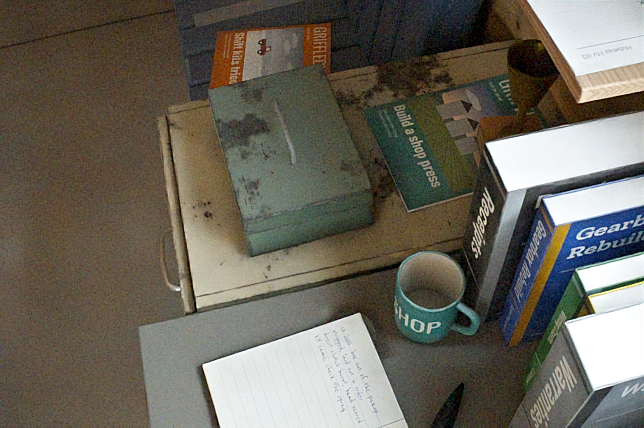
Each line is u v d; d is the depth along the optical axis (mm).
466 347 941
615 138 744
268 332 962
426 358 935
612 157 730
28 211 2004
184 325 972
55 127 2167
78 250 1929
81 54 2333
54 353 1771
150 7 2441
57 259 1917
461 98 1202
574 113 1143
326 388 905
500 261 824
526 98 982
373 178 1127
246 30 1751
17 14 2460
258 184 1017
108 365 1750
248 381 913
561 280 810
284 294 992
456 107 1192
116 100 2215
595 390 600
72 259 1915
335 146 1048
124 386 1720
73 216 1989
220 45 1733
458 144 1151
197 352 950
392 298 983
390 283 995
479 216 813
